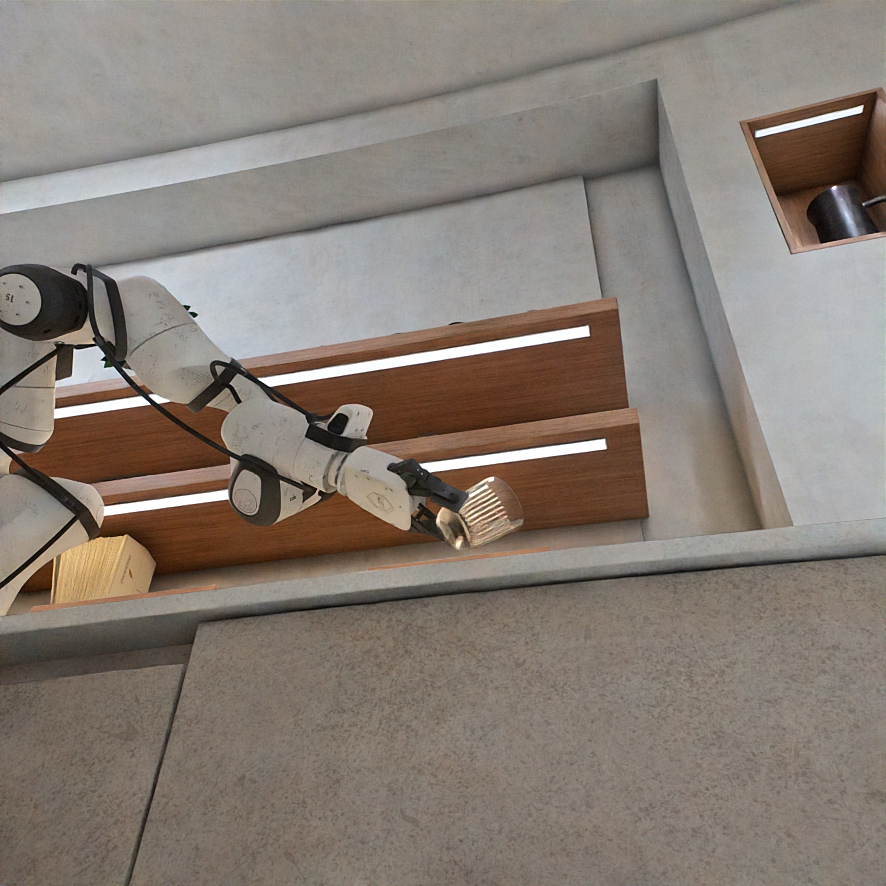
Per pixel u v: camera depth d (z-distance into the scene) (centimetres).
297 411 110.4
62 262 274.5
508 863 51.8
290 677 63.6
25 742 65.7
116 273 270.0
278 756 59.7
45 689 68.4
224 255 262.7
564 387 176.5
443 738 57.6
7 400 115.2
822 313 155.4
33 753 64.9
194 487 155.5
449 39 234.0
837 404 141.3
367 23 231.1
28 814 61.8
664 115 215.6
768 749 52.5
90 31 235.4
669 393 185.1
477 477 152.2
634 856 50.4
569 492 155.9
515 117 230.9
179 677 66.1
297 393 178.9
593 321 160.9
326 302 234.6
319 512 162.3
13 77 246.6
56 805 61.7
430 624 63.6
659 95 221.2
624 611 60.5
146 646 73.8
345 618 65.8
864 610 56.7
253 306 241.5
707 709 54.8
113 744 63.7
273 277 248.7
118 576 159.3
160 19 232.1
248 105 250.2
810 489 132.0
